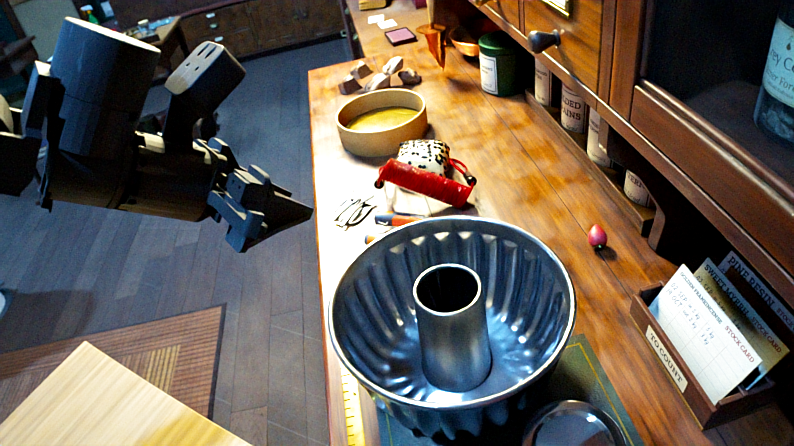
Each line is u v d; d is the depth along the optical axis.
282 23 3.963
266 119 3.162
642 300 0.479
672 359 0.430
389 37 1.396
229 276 2.038
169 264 2.170
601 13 0.400
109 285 2.128
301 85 3.501
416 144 0.759
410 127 0.828
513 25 0.620
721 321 0.403
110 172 0.298
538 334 0.487
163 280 2.091
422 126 0.853
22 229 2.671
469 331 0.421
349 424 0.471
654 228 0.561
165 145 0.329
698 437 0.396
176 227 2.388
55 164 0.274
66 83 0.266
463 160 0.790
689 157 0.330
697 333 0.425
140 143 0.325
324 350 0.549
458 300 0.484
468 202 0.706
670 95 0.345
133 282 2.116
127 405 0.536
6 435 0.523
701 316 0.424
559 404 0.380
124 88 0.281
